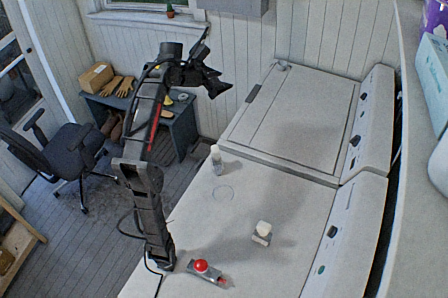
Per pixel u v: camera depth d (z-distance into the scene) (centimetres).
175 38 182.9
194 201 103.0
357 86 141.1
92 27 209.3
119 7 185.9
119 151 241.5
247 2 129.9
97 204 207.6
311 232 92.4
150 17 172.7
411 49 41.0
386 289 18.3
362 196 82.5
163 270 85.6
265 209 99.4
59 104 232.3
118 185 218.6
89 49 230.2
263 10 133.7
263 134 121.0
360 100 129.6
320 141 117.0
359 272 67.0
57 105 230.3
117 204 207.4
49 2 171.3
